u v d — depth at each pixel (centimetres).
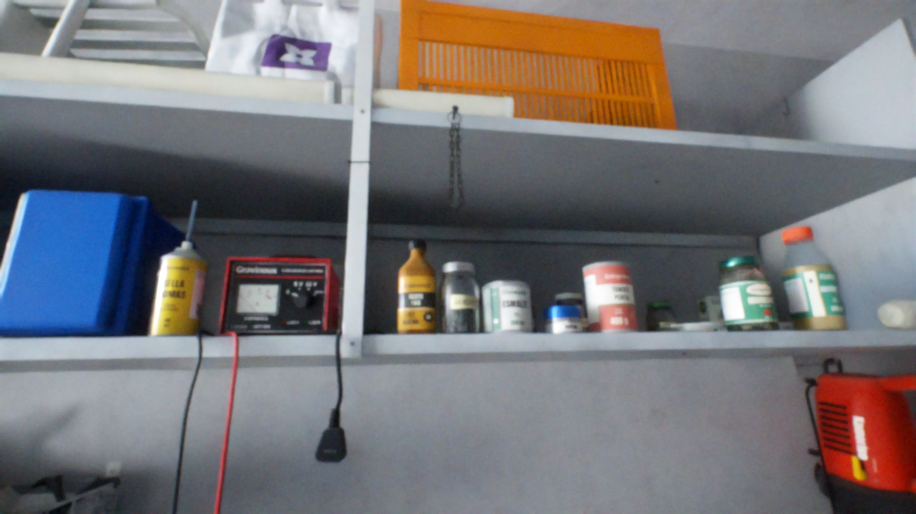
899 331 71.1
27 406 88.4
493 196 94.1
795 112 117.4
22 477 85.1
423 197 93.7
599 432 106.4
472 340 58.9
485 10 86.2
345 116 64.9
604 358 96.7
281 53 76.3
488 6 129.8
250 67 73.1
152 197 90.2
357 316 56.9
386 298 106.6
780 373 119.1
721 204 102.1
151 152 72.7
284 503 91.3
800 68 153.1
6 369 73.3
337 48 79.8
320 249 107.2
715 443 110.6
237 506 89.7
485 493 98.4
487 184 88.2
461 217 106.1
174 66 94.4
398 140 71.0
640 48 90.7
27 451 86.4
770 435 113.7
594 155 77.5
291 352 54.7
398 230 109.5
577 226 114.7
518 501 99.1
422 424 100.1
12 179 80.8
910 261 90.7
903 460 94.2
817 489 111.8
